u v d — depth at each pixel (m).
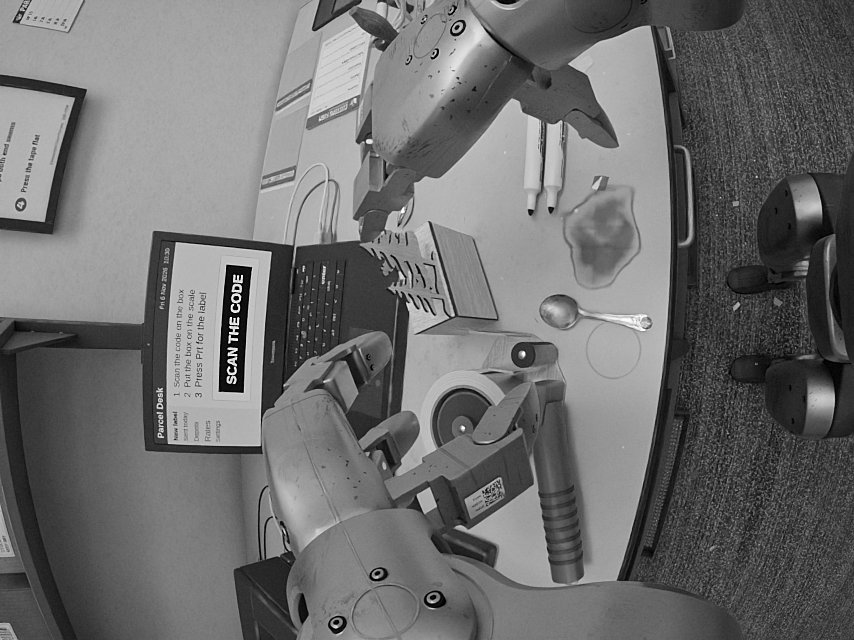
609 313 0.350
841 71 0.610
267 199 0.748
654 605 0.056
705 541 0.897
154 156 0.616
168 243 0.532
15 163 0.404
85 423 0.552
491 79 0.150
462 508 0.143
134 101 0.563
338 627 0.072
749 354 0.881
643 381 0.327
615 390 0.343
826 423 0.303
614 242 0.348
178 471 0.693
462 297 0.381
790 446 0.775
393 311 0.488
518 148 0.414
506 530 0.402
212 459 0.752
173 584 0.662
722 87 0.898
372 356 0.239
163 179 0.637
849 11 0.513
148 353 0.526
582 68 0.363
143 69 0.560
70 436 0.529
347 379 0.212
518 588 0.079
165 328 0.537
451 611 0.072
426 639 0.066
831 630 0.527
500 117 0.429
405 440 0.255
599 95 0.354
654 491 0.840
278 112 0.756
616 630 0.054
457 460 0.149
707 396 0.952
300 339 0.608
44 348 0.494
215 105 0.690
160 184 0.634
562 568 0.313
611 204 0.350
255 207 0.793
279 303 0.617
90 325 0.513
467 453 0.151
